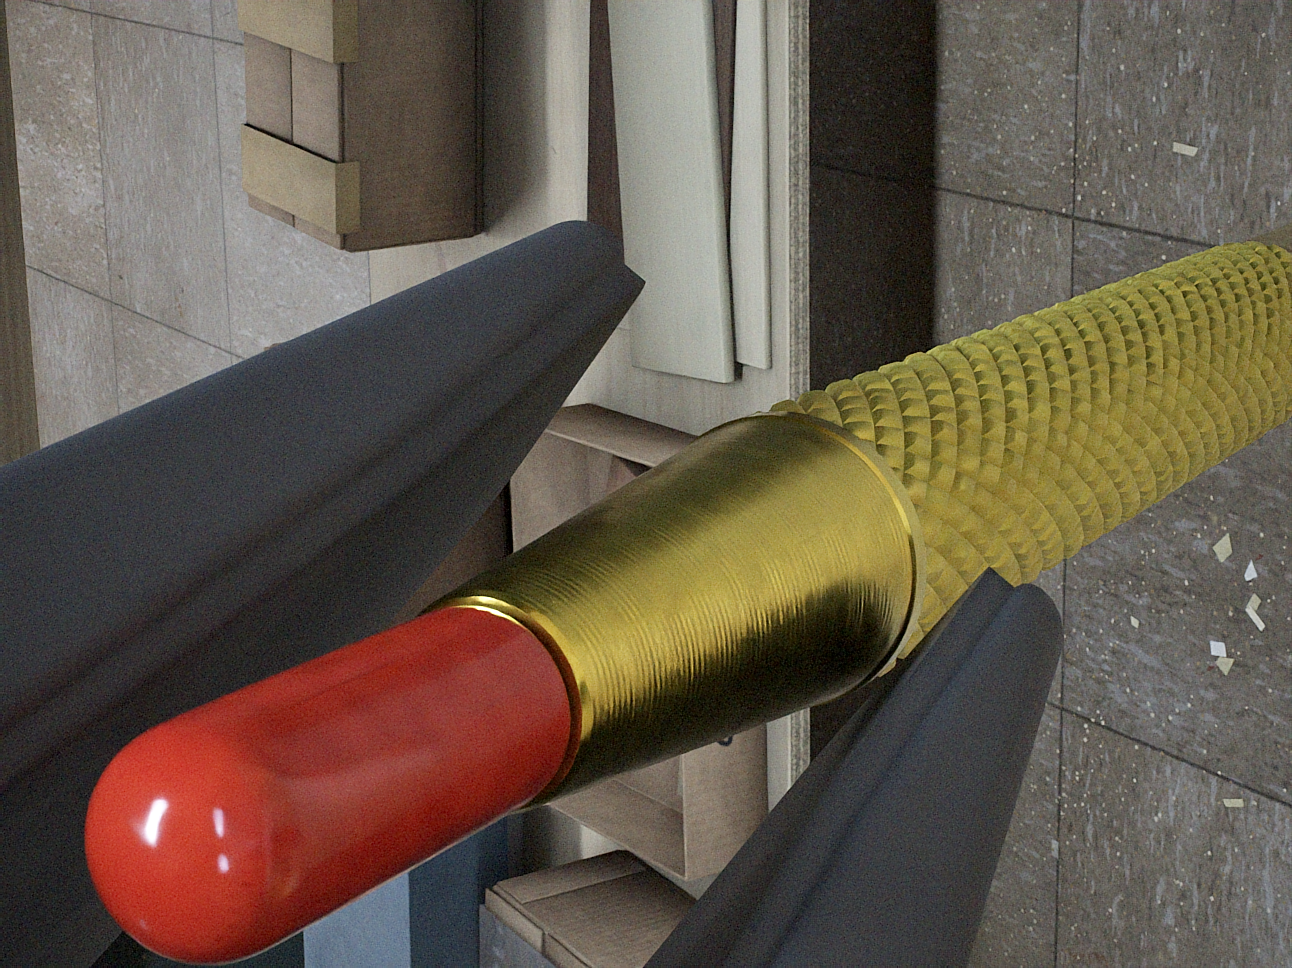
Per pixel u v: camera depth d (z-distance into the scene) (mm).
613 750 71
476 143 1807
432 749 63
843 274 1814
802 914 68
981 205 1683
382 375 73
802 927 68
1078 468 100
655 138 1603
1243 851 1576
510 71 1768
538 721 67
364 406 72
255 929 58
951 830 73
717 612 75
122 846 58
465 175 1810
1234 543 1542
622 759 72
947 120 1697
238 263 2636
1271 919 1566
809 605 79
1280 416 130
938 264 1728
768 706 79
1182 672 1596
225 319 2684
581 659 69
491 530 1855
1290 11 1444
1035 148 1632
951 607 84
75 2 2883
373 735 61
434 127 1788
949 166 1703
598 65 1658
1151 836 1642
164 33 2699
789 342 1554
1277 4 1450
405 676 64
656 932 1691
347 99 1747
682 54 1565
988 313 1694
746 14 1526
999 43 1645
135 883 58
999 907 1780
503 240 1811
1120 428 104
